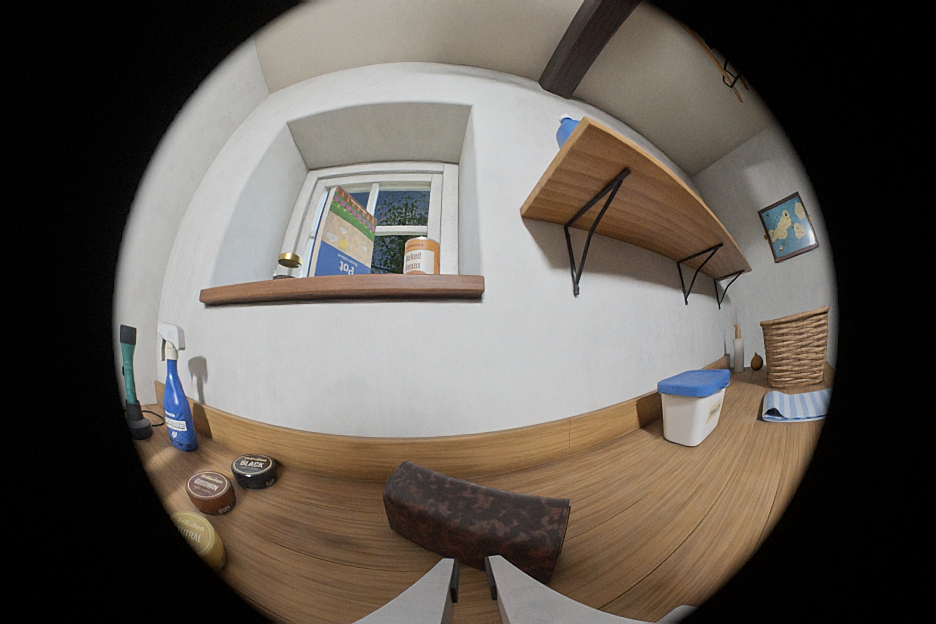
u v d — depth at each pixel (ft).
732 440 0.473
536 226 1.240
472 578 0.299
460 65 1.538
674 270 1.597
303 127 1.155
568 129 0.927
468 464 0.894
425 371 0.984
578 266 1.266
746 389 0.886
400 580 0.264
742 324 2.131
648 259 1.485
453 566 0.178
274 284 0.789
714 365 1.573
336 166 1.861
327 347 0.895
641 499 0.481
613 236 1.354
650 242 1.353
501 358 1.071
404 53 1.228
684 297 1.569
